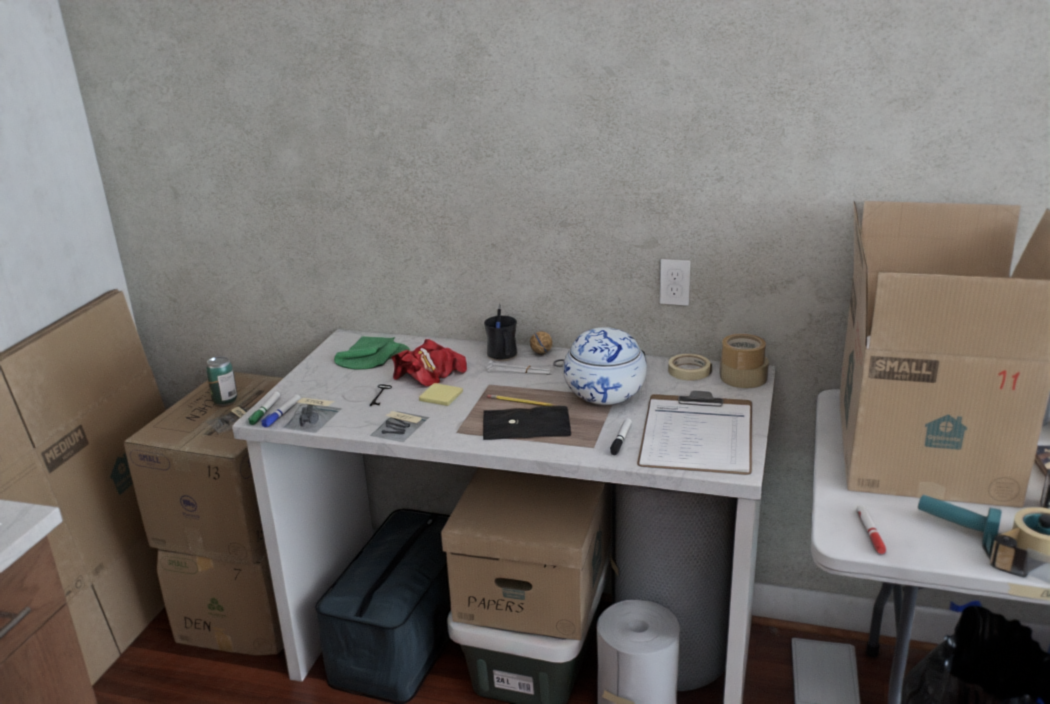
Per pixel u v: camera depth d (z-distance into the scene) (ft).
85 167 8.660
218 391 8.513
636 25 7.063
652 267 7.835
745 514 6.614
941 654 7.338
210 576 8.526
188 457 7.959
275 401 7.627
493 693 8.198
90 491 8.622
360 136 8.009
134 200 8.866
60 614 5.885
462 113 7.694
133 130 8.551
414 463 9.336
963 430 6.144
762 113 7.098
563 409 7.318
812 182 7.217
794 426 8.116
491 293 8.321
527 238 8.012
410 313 8.620
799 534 8.554
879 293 5.867
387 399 7.629
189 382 9.631
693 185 7.459
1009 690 7.546
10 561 5.345
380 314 8.707
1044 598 5.656
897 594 7.140
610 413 7.303
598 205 7.728
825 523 6.209
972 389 6.015
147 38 8.132
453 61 7.532
